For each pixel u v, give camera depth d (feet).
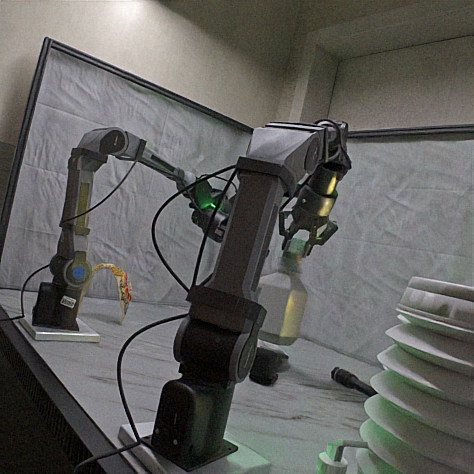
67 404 1.889
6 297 3.594
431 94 4.959
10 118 3.983
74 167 2.830
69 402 1.914
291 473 1.689
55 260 2.947
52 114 4.010
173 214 4.999
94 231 4.426
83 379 2.206
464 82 4.674
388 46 5.381
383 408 1.457
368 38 5.305
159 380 2.460
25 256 4.037
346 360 4.105
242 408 2.303
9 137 4.003
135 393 2.183
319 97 5.933
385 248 4.298
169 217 4.962
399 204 4.259
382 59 5.556
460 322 1.254
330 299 4.650
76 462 1.623
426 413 1.255
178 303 5.237
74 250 2.823
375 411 1.463
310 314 4.824
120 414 1.897
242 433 1.982
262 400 2.498
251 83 5.816
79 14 4.243
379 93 5.511
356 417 2.524
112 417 1.848
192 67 5.193
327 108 6.071
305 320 4.857
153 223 1.835
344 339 4.438
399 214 4.241
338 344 4.503
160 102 4.712
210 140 5.202
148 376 2.485
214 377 1.580
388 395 1.389
